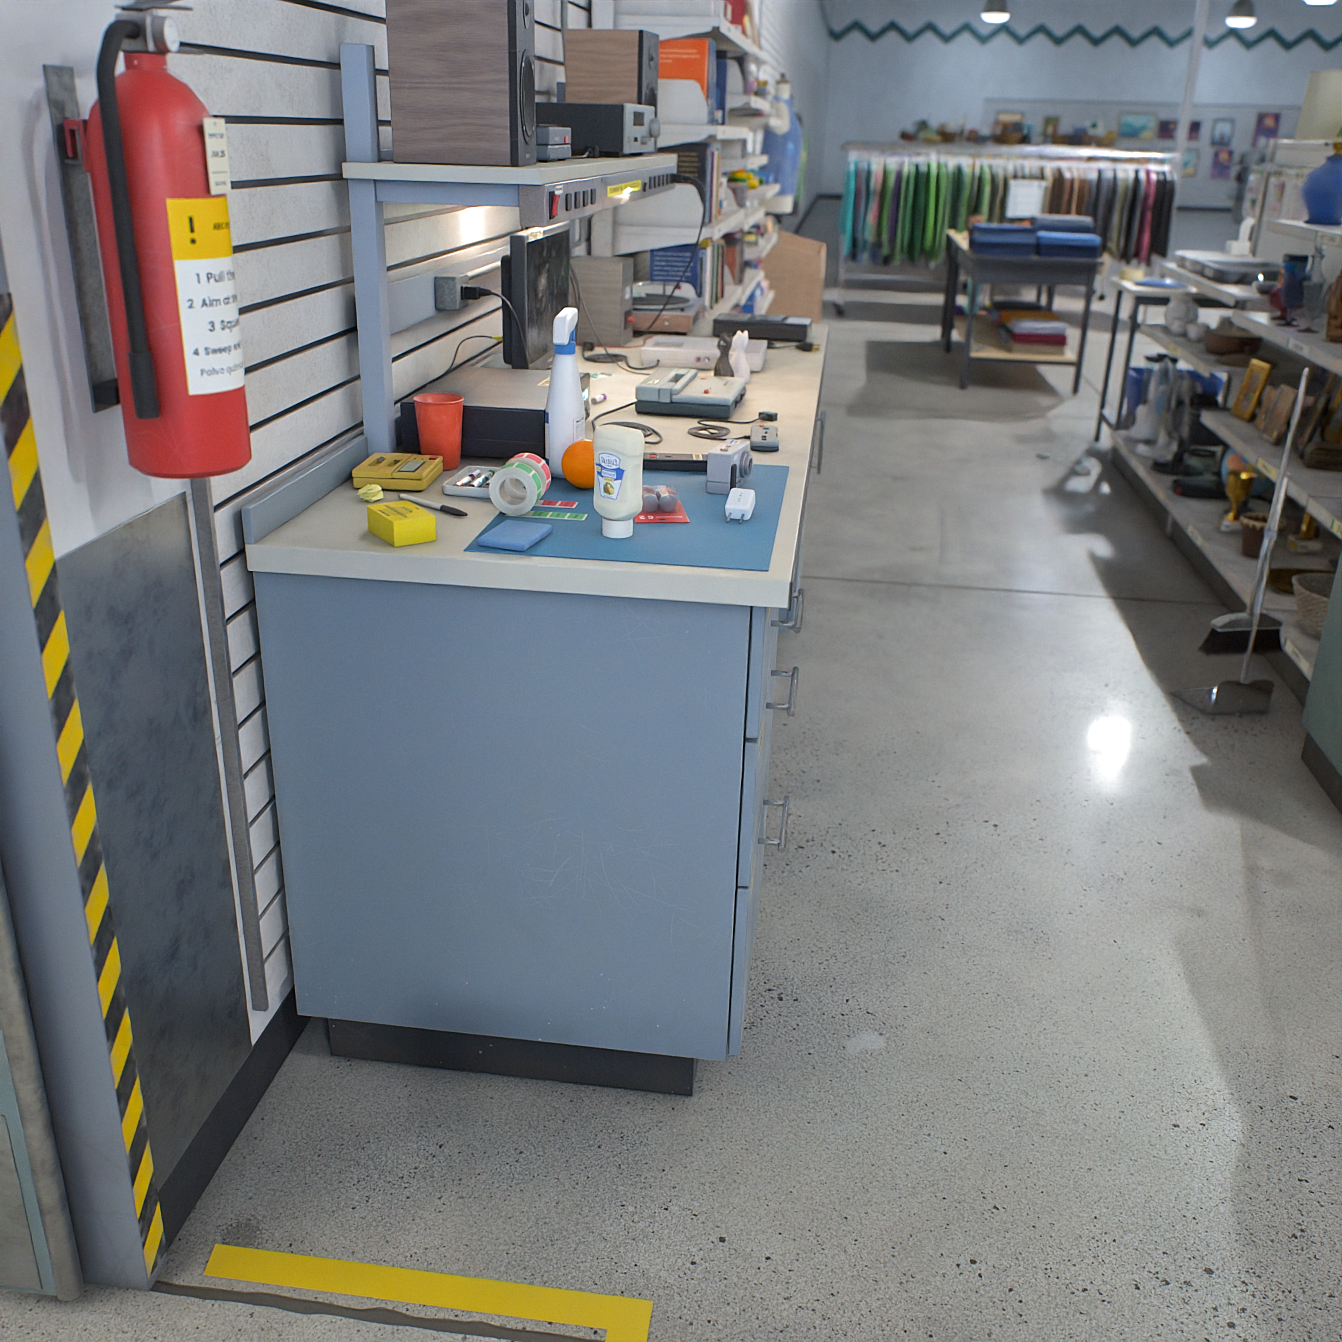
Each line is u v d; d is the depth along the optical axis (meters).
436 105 1.906
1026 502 5.345
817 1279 1.692
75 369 1.356
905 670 3.629
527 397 2.201
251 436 1.735
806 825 2.801
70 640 1.379
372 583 1.726
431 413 2.046
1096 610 4.136
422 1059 2.048
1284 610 3.729
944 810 2.880
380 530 1.739
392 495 1.948
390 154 2.086
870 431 6.546
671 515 1.873
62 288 1.322
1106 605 4.183
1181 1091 2.046
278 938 1.953
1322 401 4.008
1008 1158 1.902
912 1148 1.915
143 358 1.296
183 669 1.630
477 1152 1.884
